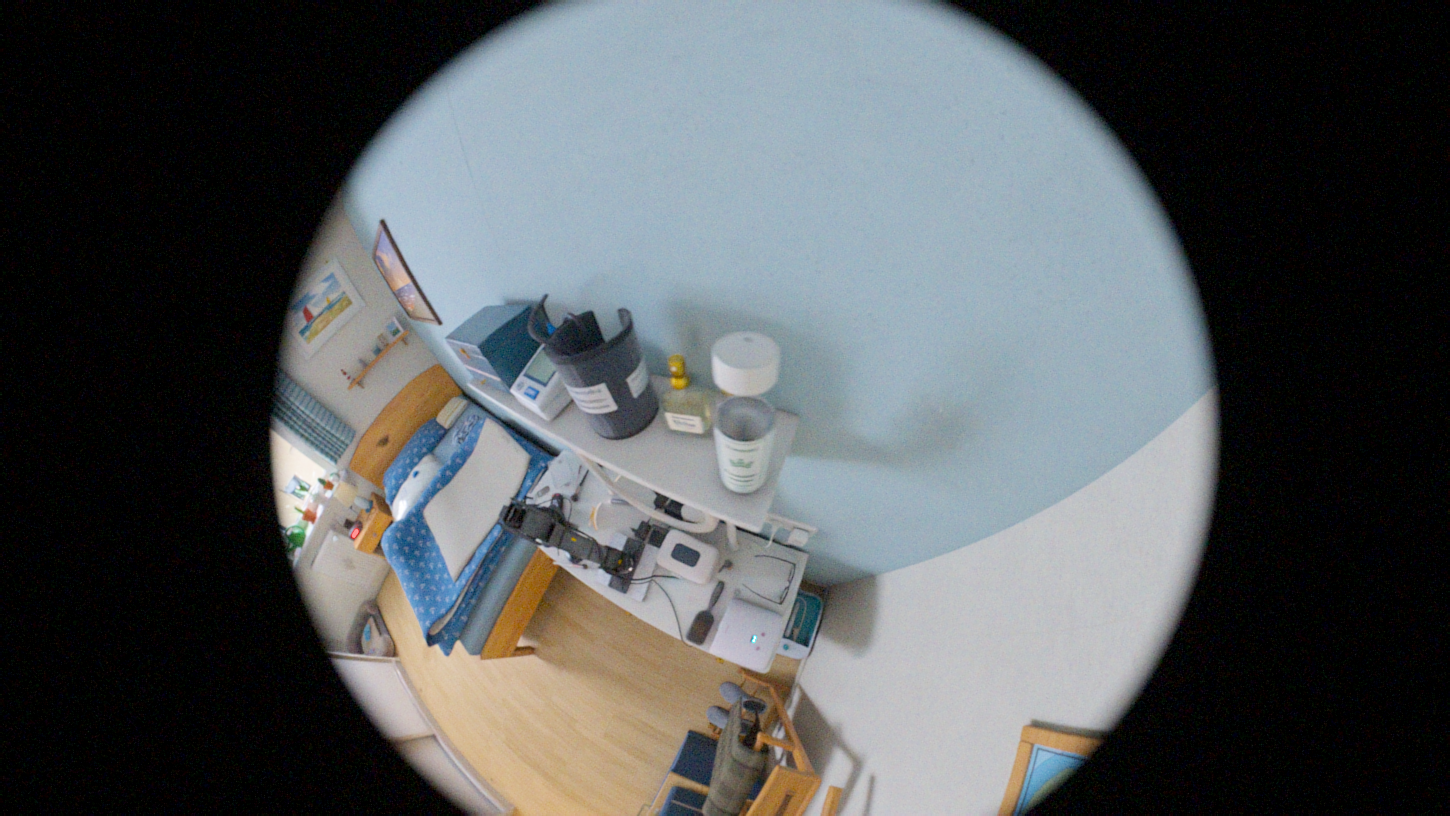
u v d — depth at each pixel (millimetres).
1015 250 108
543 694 850
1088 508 183
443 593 680
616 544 812
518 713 723
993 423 223
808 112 99
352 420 710
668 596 729
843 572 953
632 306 298
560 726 748
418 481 980
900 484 374
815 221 163
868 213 143
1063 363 137
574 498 897
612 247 235
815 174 134
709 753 705
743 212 175
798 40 57
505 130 117
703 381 364
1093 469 176
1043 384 162
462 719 543
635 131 130
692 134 129
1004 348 165
